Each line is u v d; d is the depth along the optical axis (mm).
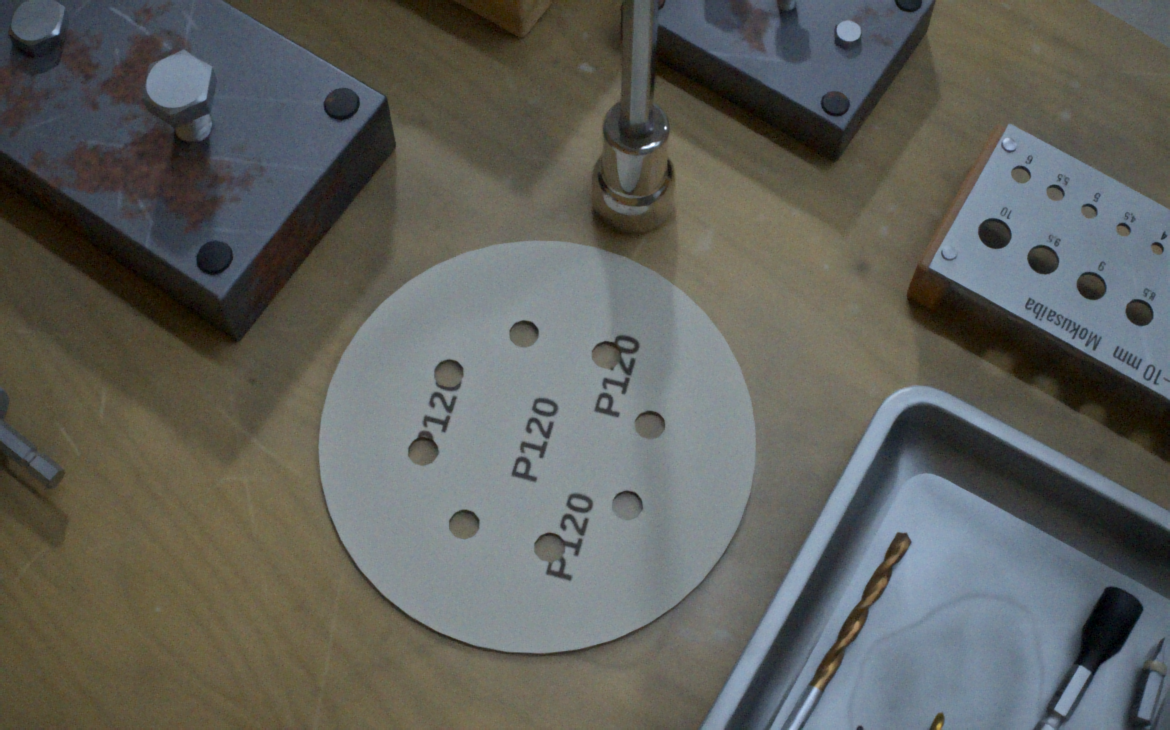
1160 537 480
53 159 512
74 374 519
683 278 529
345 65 558
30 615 491
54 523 501
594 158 545
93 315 526
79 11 532
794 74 533
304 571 496
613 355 520
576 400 513
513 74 556
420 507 501
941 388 516
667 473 504
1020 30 563
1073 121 550
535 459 506
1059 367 518
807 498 503
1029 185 514
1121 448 508
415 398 513
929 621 486
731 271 530
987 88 554
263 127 515
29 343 523
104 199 507
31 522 501
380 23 564
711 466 505
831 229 535
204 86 492
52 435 511
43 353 521
